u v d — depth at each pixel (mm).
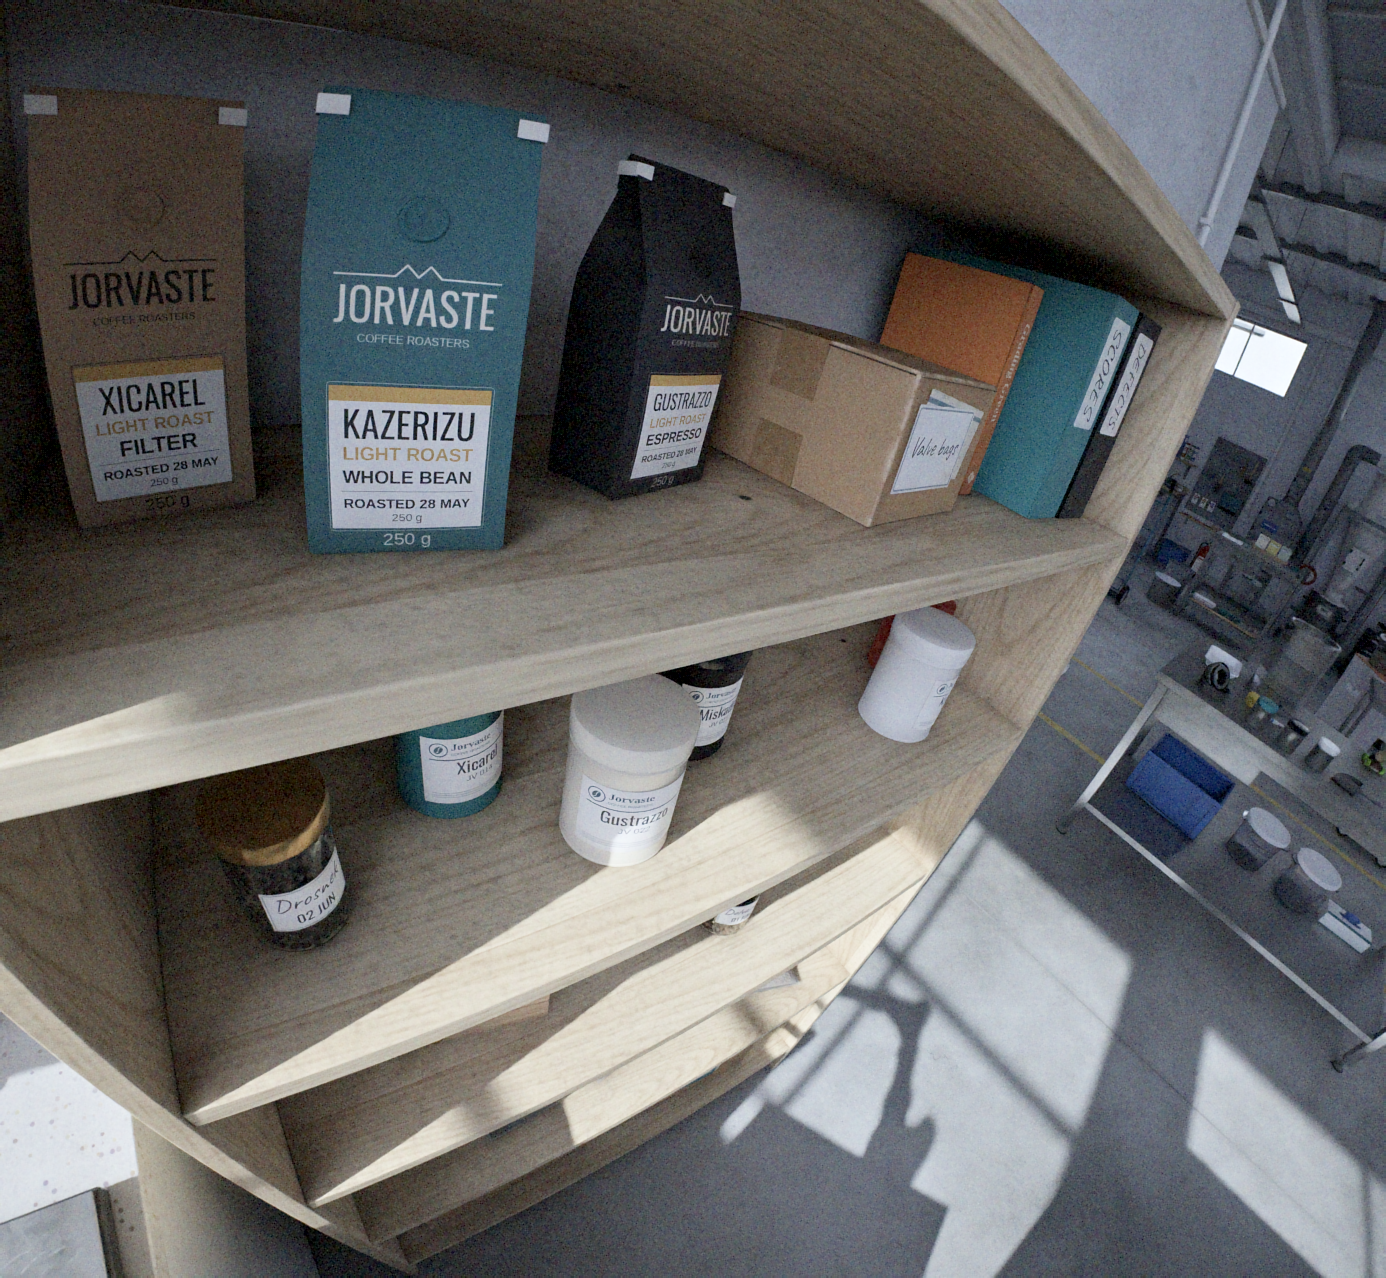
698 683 596
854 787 667
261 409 396
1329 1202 1160
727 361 415
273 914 351
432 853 486
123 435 238
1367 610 4837
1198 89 829
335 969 381
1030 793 2676
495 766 530
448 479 278
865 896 931
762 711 747
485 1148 780
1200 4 701
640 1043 674
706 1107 1362
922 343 605
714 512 418
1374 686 2927
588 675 272
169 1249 401
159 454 255
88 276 195
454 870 479
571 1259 1005
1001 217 507
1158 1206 1194
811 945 839
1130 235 391
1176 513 6966
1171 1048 1633
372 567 276
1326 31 1848
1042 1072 1545
